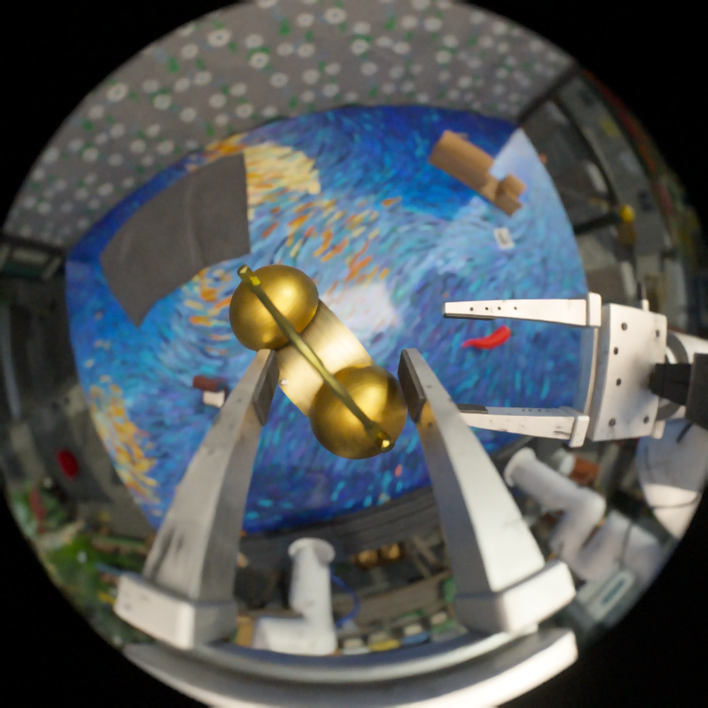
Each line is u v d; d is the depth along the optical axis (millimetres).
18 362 524
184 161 390
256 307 96
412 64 267
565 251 540
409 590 698
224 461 53
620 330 80
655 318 66
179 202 407
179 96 191
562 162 1203
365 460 535
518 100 334
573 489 328
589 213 1295
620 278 876
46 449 1038
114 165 252
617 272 886
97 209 328
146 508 487
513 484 542
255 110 345
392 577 1600
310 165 439
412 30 147
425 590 712
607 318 85
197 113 267
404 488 557
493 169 483
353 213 467
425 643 1050
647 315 69
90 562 718
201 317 457
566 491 338
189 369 466
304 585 356
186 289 444
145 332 440
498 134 468
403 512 522
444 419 69
